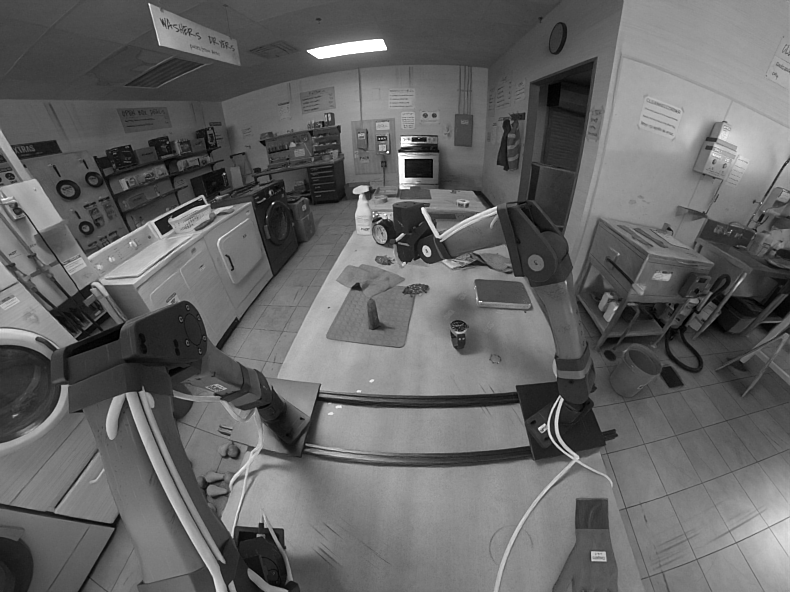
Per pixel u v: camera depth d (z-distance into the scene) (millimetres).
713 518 589
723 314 1612
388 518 344
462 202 1502
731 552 456
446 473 412
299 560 271
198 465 1000
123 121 2019
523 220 323
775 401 929
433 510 355
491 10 1511
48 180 1318
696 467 807
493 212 344
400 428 496
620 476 909
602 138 1260
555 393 508
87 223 1825
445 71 3636
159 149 2530
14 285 396
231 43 1274
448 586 246
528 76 2104
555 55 1491
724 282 1300
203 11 1044
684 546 551
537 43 1713
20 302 416
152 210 2914
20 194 464
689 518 632
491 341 689
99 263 1003
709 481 725
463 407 531
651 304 2094
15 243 473
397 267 1018
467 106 4023
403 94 3995
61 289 670
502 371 604
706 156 1053
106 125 1810
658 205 1459
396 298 850
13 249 468
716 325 1726
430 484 396
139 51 1186
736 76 717
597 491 332
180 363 178
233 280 1888
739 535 489
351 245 1198
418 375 608
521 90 2373
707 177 1199
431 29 2057
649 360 1253
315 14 1529
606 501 304
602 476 353
